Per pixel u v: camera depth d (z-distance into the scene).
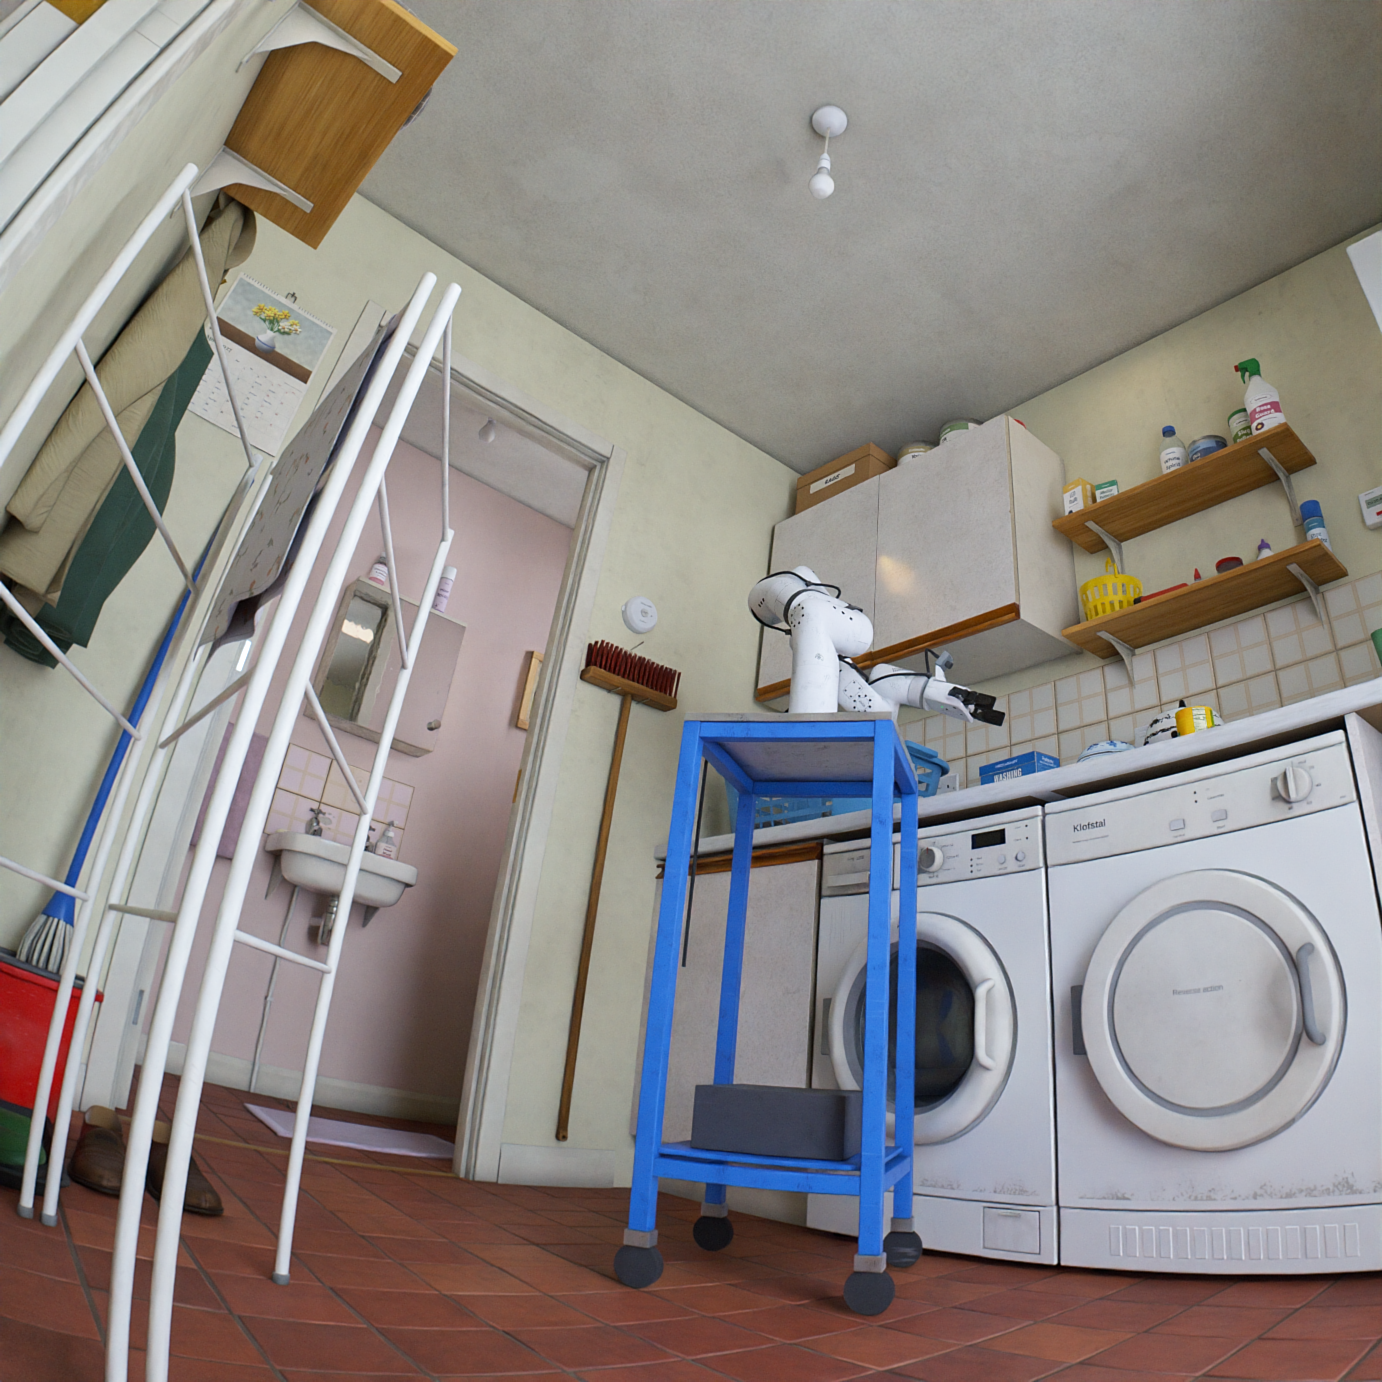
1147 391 2.814
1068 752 2.352
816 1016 1.760
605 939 2.125
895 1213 1.283
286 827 2.488
